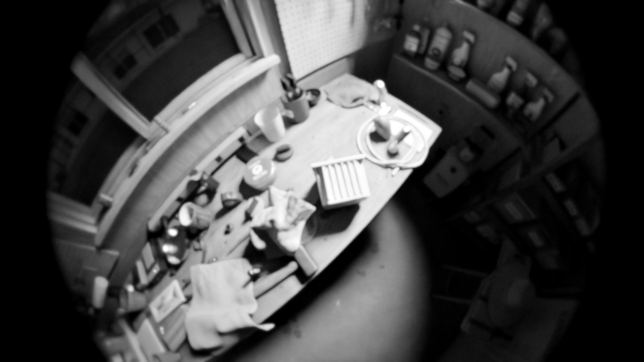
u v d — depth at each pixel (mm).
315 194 544
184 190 512
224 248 487
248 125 620
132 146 332
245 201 552
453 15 482
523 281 398
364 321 1042
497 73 526
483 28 416
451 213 1209
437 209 1353
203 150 544
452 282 1075
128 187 320
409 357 849
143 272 414
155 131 373
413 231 1300
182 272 451
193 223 445
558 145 325
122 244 382
